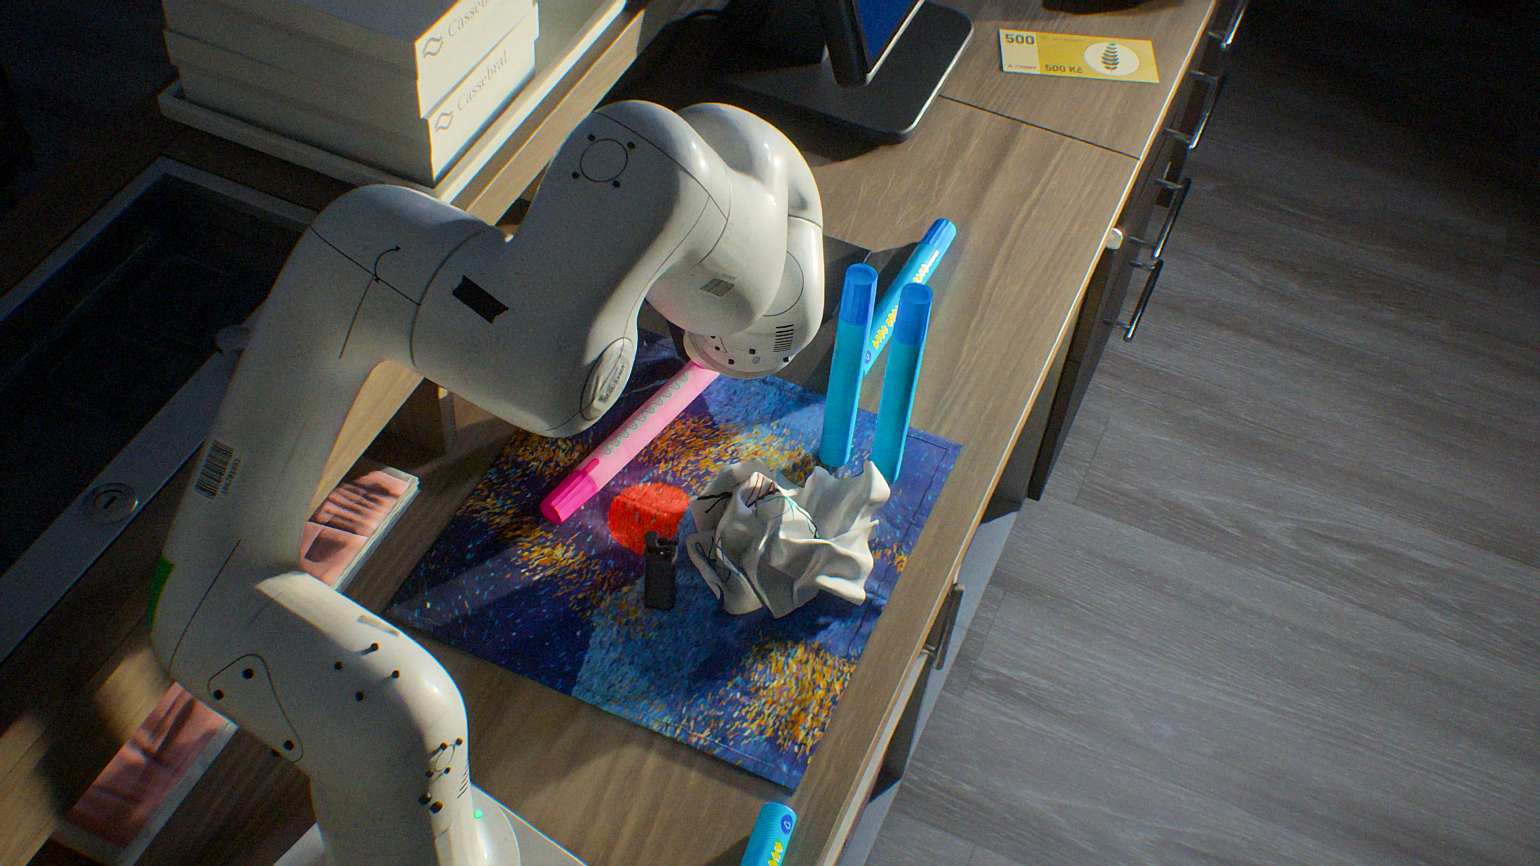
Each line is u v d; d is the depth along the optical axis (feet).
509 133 3.765
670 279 2.658
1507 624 7.626
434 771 2.594
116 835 3.300
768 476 3.982
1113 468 8.097
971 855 6.674
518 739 3.566
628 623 3.774
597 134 2.486
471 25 3.473
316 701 2.534
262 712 2.571
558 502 3.903
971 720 7.093
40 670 2.780
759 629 3.790
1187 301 8.925
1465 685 7.385
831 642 3.779
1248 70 10.365
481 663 3.686
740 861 3.412
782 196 2.942
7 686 2.756
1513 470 8.266
